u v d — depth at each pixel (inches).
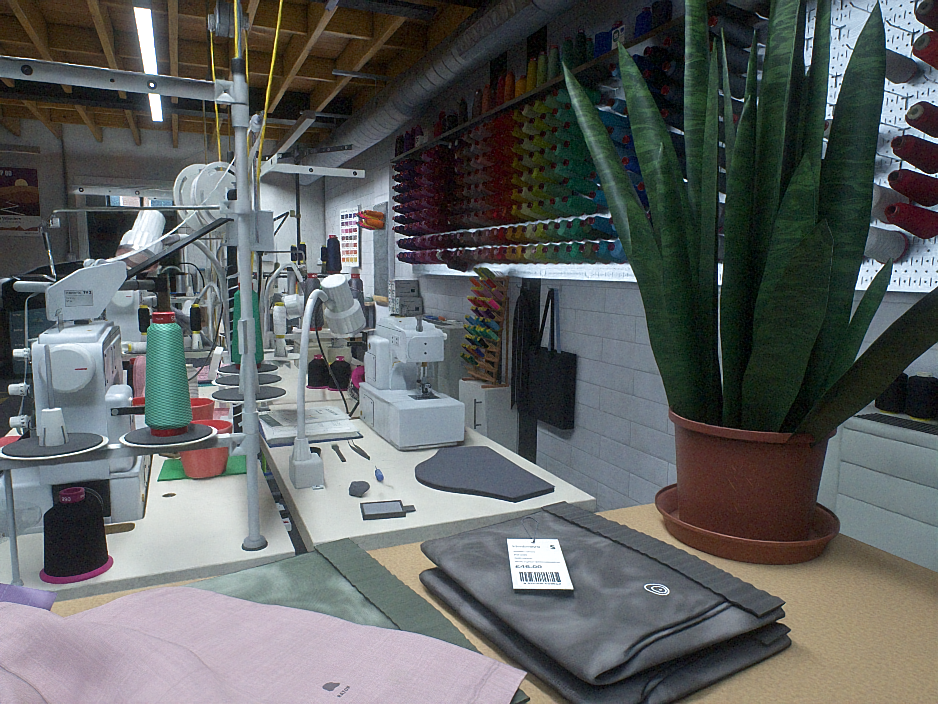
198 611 18.33
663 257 25.87
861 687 17.51
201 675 14.67
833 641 19.67
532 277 134.30
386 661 16.12
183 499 46.58
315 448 58.04
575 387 122.83
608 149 33.06
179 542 39.36
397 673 15.66
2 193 268.61
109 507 42.12
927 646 19.46
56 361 38.49
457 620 20.64
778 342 23.29
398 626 17.71
